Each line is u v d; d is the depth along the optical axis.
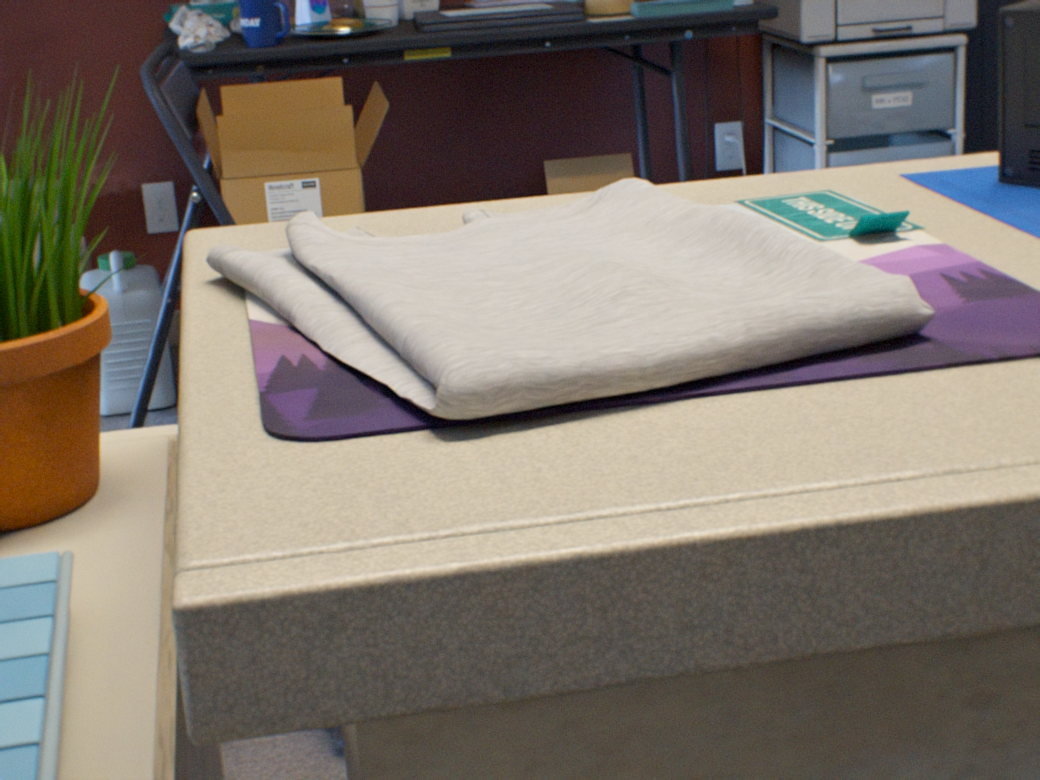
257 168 2.672
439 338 0.512
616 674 0.412
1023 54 0.736
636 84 3.847
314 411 0.508
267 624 0.392
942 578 0.421
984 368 0.514
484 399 0.481
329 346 0.561
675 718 0.442
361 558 0.404
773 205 0.740
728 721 0.445
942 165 0.815
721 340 0.508
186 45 3.224
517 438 0.479
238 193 2.685
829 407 0.488
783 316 0.519
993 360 0.517
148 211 3.895
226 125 2.627
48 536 0.698
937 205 0.732
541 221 0.703
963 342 0.534
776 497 0.426
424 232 0.743
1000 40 0.742
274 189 2.691
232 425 0.505
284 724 0.400
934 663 0.451
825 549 0.412
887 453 0.450
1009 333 0.540
